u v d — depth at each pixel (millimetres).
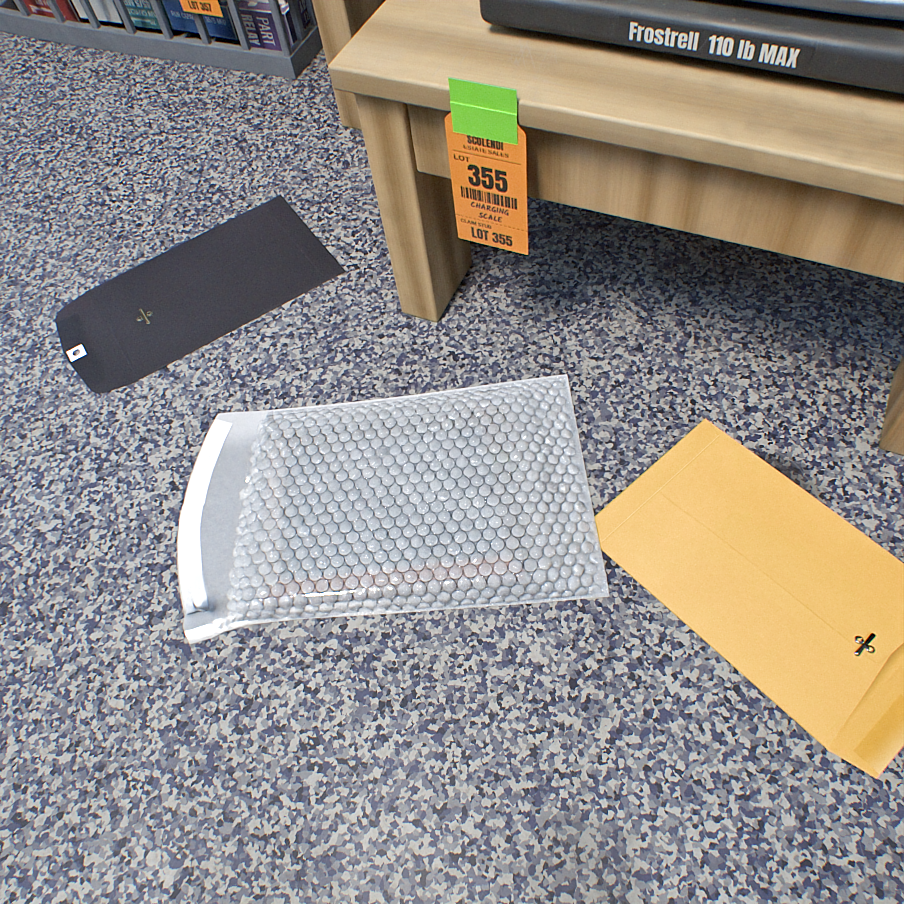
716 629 572
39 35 1100
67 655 609
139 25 1062
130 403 736
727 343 711
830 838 496
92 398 744
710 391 685
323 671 584
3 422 738
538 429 680
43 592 639
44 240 873
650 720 545
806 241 516
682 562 600
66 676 600
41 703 590
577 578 587
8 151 971
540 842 511
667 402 683
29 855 533
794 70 472
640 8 486
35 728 580
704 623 575
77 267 843
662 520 622
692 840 503
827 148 454
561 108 496
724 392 683
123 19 1019
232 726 568
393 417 695
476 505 614
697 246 777
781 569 588
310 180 884
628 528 622
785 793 513
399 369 729
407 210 644
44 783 558
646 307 742
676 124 477
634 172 529
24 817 547
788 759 524
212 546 643
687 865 496
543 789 528
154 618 619
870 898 477
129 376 754
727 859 496
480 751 544
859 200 476
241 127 949
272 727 566
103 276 832
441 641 588
